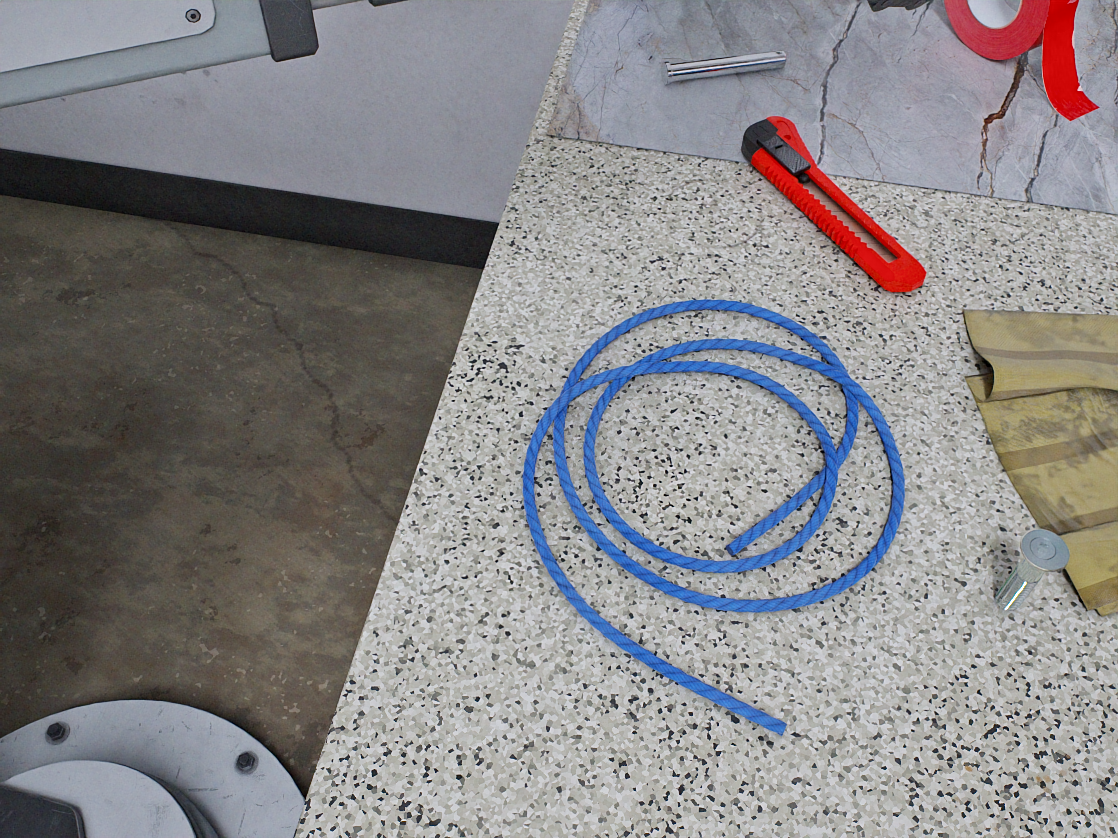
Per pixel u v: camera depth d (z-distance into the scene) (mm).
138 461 1457
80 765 1074
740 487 561
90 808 1049
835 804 466
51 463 1454
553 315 630
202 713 1203
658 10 808
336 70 1429
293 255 1687
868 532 546
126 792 1059
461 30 1341
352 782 470
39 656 1291
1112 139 725
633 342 618
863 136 725
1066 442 578
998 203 689
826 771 474
